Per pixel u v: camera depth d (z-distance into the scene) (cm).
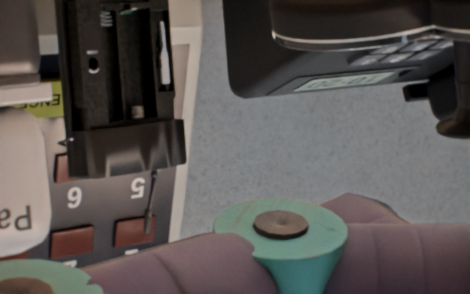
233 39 69.2
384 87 86.5
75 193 65.2
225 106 78.4
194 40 66.5
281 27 41.0
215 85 77.9
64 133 63.5
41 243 65.0
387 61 66.6
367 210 14.6
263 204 12.6
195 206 77.2
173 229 70.2
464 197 91.4
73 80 56.9
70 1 56.4
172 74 60.8
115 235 67.6
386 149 86.7
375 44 39.2
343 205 14.7
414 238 12.1
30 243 39.3
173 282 11.1
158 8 60.0
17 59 38.6
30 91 38.9
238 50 68.8
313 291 11.7
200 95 77.3
